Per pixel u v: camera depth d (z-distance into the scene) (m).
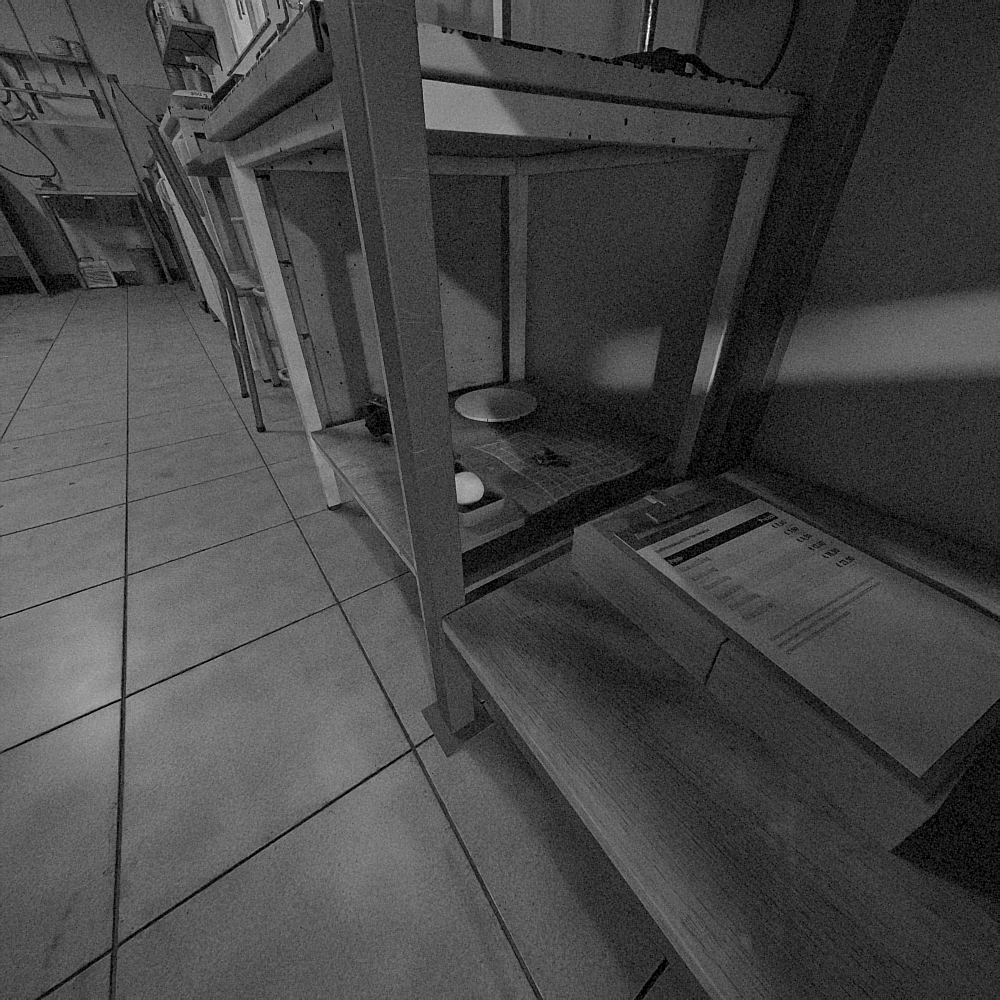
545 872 0.511
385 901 0.493
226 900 0.497
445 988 0.439
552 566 0.570
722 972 0.272
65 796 0.588
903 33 0.518
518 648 0.466
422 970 0.450
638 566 0.476
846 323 0.640
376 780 0.593
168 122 1.558
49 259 4.142
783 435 0.760
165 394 1.837
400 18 0.251
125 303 3.574
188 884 0.510
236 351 1.697
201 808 0.572
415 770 0.603
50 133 3.842
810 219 0.587
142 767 0.615
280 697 0.696
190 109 1.464
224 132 0.637
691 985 0.297
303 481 1.242
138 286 4.330
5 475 1.293
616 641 0.472
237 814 0.565
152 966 0.458
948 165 0.520
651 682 0.431
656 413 0.960
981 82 0.485
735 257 0.687
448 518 0.442
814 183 0.572
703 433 0.857
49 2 3.578
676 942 0.289
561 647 0.466
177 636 0.799
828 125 0.545
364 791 0.583
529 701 0.416
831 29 0.563
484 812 0.560
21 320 3.047
